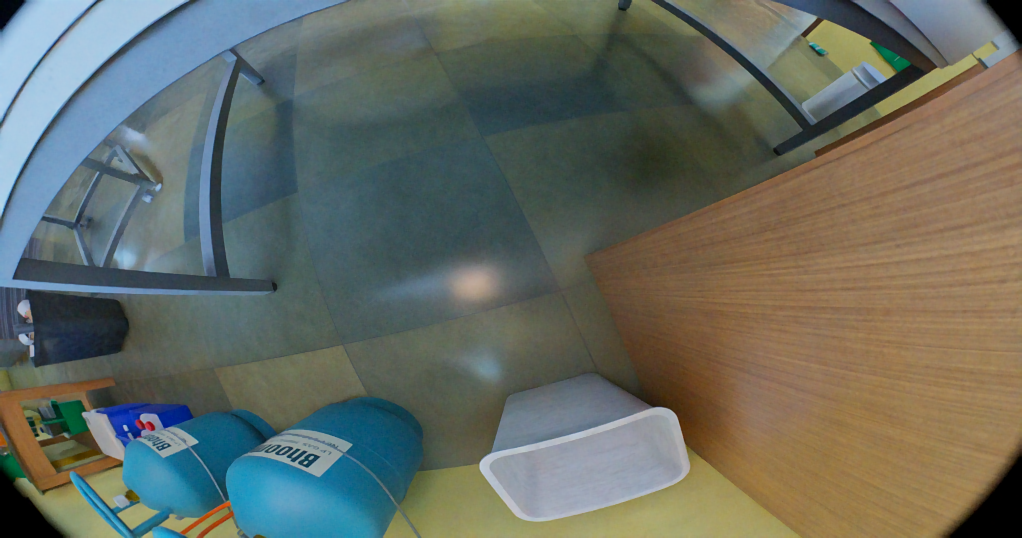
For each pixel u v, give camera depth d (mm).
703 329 338
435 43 926
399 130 833
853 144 93
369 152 818
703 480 334
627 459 449
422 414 673
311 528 188
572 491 388
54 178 61
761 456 226
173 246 763
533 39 928
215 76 956
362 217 778
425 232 769
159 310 713
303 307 728
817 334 160
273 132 846
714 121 851
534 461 527
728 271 260
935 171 50
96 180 744
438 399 683
